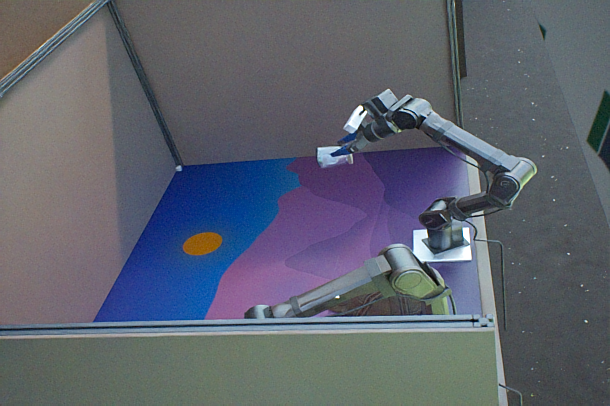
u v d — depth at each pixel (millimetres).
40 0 2053
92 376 830
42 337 788
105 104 2016
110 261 1968
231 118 2329
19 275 1566
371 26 2035
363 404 796
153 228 2185
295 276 1862
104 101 2012
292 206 2151
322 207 2117
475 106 4176
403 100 1617
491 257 3000
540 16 16526
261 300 1803
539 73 4394
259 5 2035
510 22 5180
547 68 4433
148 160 2262
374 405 795
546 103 4054
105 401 866
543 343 2552
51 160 1726
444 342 699
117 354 790
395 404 788
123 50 2157
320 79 2181
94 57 1978
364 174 2235
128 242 2082
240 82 2226
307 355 745
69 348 794
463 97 4302
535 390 2385
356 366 747
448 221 1717
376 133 1666
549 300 2728
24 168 1617
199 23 2100
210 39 2133
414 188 2117
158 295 1896
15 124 1599
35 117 1676
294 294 1801
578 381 2386
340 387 779
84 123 1894
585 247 2950
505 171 1519
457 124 2209
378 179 2195
